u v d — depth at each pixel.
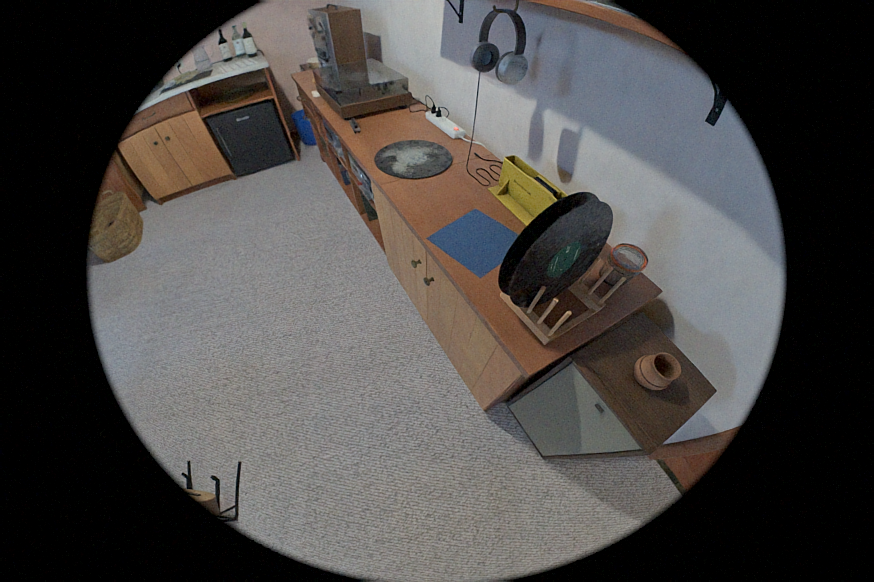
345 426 1.236
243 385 1.326
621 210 0.854
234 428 1.203
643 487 1.067
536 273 0.607
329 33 1.405
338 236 1.934
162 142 1.799
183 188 2.134
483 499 1.071
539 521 1.014
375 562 0.913
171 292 1.638
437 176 1.078
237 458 1.126
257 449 1.157
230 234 1.939
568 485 1.095
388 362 1.420
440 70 1.310
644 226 0.808
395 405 1.298
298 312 1.580
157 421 1.181
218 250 1.849
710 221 0.638
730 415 0.738
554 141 0.956
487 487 1.098
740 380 0.687
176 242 1.893
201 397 1.277
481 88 1.137
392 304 1.621
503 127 1.138
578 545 0.939
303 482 1.090
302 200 2.159
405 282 1.463
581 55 0.722
